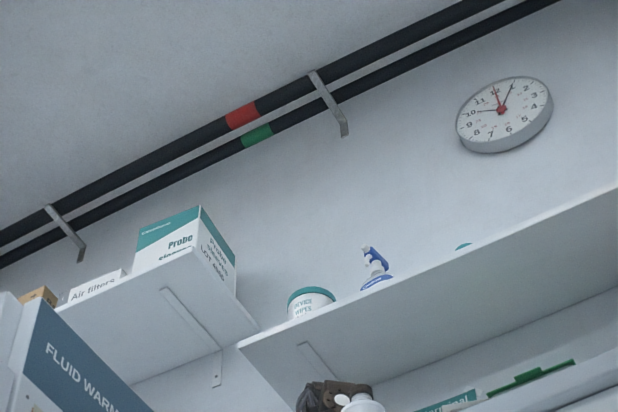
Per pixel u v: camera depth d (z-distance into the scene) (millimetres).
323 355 1919
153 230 2384
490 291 1830
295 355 1916
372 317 1860
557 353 1797
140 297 2212
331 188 2598
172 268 2162
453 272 1797
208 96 2934
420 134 2574
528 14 2636
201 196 2918
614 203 1712
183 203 2942
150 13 2757
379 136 2667
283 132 2952
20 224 3025
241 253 2586
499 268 1796
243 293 2449
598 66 2395
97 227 3116
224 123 2818
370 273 2045
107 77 2879
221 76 2894
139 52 2833
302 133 2890
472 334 1899
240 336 2297
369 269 2269
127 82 2893
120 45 2816
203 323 2268
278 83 2916
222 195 2859
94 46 2814
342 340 1895
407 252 2245
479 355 1897
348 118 2821
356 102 2866
